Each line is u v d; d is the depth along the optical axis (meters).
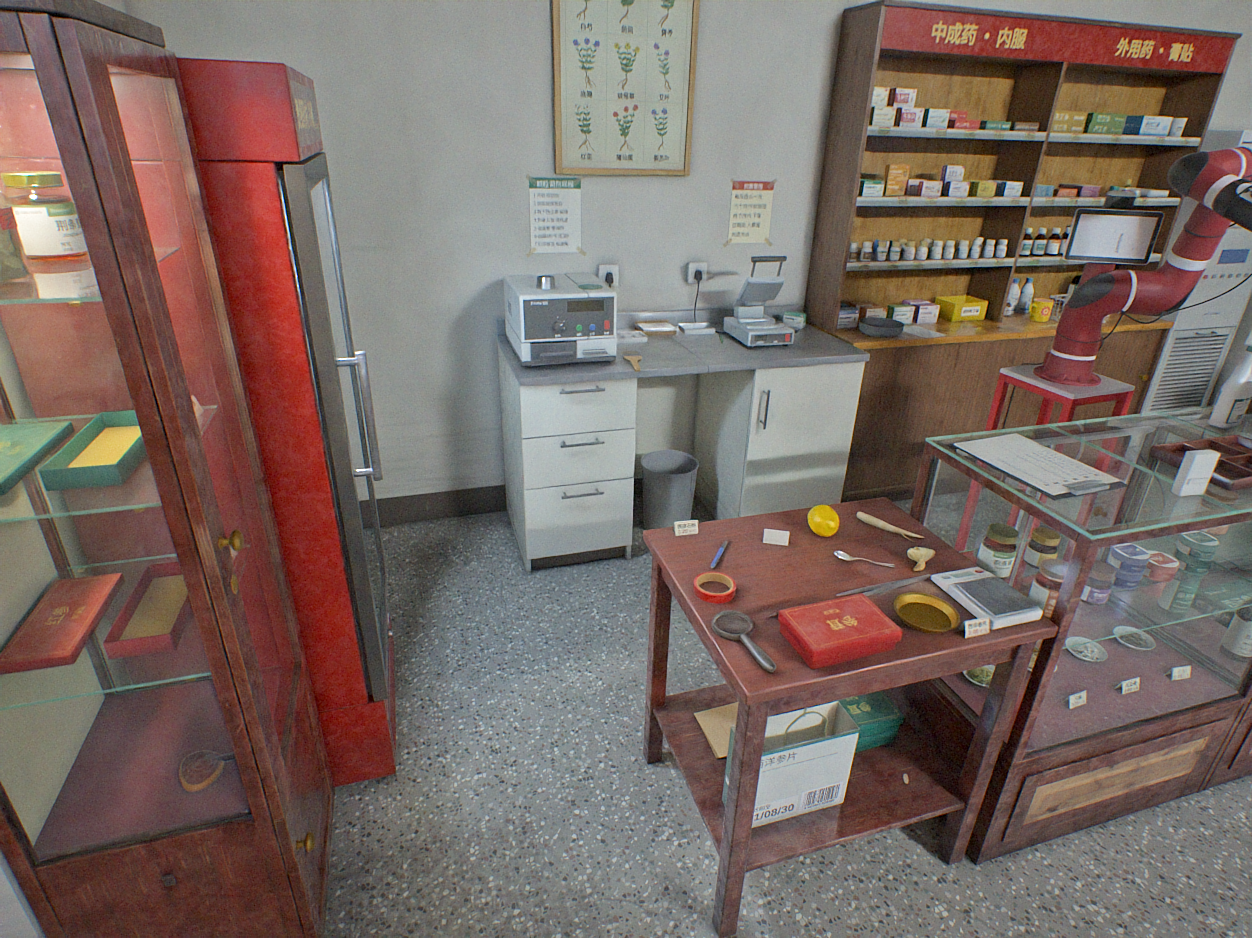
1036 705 1.582
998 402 2.600
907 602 1.536
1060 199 3.297
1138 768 1.852
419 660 2.439
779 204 3.174
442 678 2.364
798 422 2.993
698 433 3.469
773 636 1.427
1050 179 3.537
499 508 3.383
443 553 3.048
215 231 1.308
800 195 3.187
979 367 3.375
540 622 2.645
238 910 1.392
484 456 3.250
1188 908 1.726
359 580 1.693
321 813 1.726
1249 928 1.686
